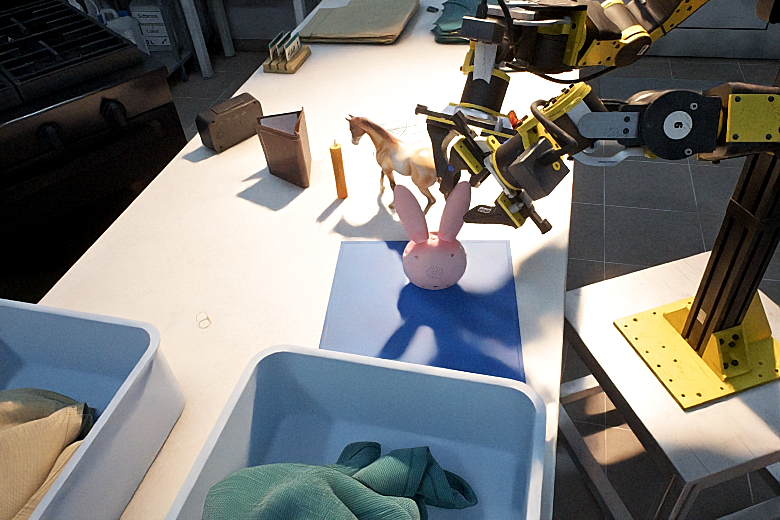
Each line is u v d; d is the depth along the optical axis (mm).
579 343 1202
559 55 819
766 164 862
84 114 1180
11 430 633
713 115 564
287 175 1076
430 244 797
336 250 935
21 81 1161
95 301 890
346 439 679
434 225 963
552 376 728
